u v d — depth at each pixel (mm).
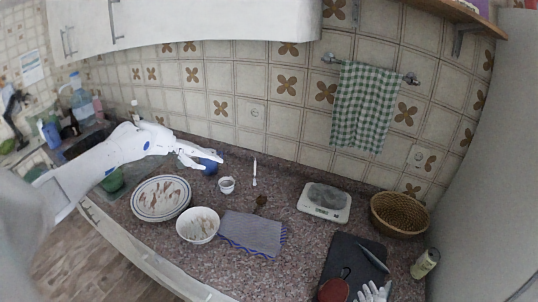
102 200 808
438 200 620
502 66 201
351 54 571
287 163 917
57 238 1573
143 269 1251
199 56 859
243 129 963
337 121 661
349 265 552
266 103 835
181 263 595
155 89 1106
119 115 1450
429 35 385
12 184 118
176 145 657
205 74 898
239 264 594
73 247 1522
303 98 746
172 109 1123
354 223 685
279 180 895
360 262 553
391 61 509
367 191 778
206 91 947
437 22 343
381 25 464
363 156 736
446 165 545
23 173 1898
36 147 1592
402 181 688
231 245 642
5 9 903
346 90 587
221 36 420
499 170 250
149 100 1181
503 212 204
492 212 251
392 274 499
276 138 901
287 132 859
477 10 179
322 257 592
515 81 155
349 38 545
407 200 670
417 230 591
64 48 725
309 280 535
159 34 491
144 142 550
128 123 566
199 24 426
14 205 102
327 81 665
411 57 462
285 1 317
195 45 836
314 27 471
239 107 909
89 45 669
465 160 445
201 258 611
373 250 579
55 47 851
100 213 981
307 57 654
